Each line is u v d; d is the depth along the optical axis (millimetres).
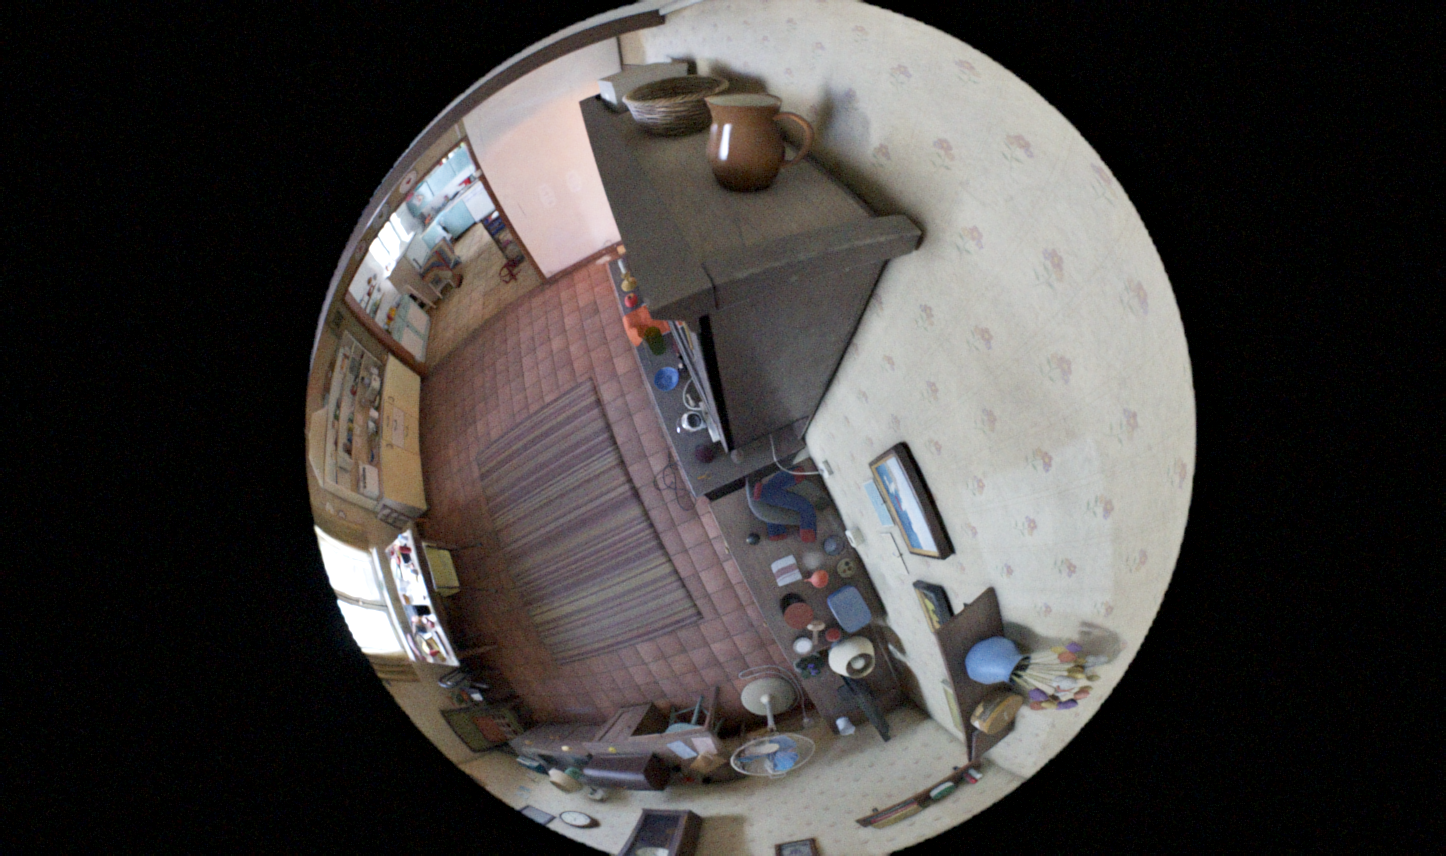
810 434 1385
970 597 600
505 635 1965
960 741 705
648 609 2104
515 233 2059
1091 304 165
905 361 578
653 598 2126
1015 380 337
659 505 2304
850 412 921
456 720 793
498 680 1707
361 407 1423
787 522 1405
